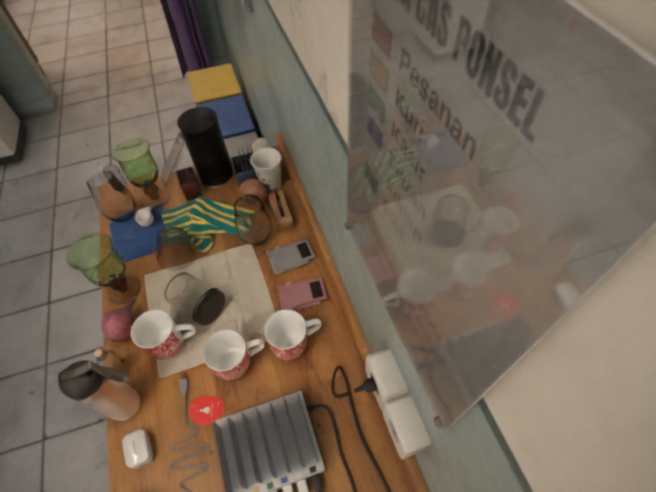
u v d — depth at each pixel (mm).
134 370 881
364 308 786
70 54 3002
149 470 770
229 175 1175
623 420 215
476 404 400
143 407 837
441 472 592
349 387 846
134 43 3057
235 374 818
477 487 463
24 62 2349
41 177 2278
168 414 828
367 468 764
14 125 2373
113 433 809
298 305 950
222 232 1084
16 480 1423
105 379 714
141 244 1069
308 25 591
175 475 765
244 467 744
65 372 672
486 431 395
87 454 1469
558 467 289
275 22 819
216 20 2532
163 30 3151
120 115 2569
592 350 224
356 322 878
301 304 950
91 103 2651
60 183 2247
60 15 3358
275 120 1263
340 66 505
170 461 778
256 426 783
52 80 2817
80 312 1796
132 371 880
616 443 225
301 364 880
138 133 2465
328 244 975
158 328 912
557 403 269
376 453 778
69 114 2593
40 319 1781
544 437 296
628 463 220
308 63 656
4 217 2119
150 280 1007
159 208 1135
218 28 2574
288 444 764
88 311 1798
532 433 311
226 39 2356
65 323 1767
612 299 200
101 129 2498
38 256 1972
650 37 147
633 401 205
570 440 266
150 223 1079
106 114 2580
